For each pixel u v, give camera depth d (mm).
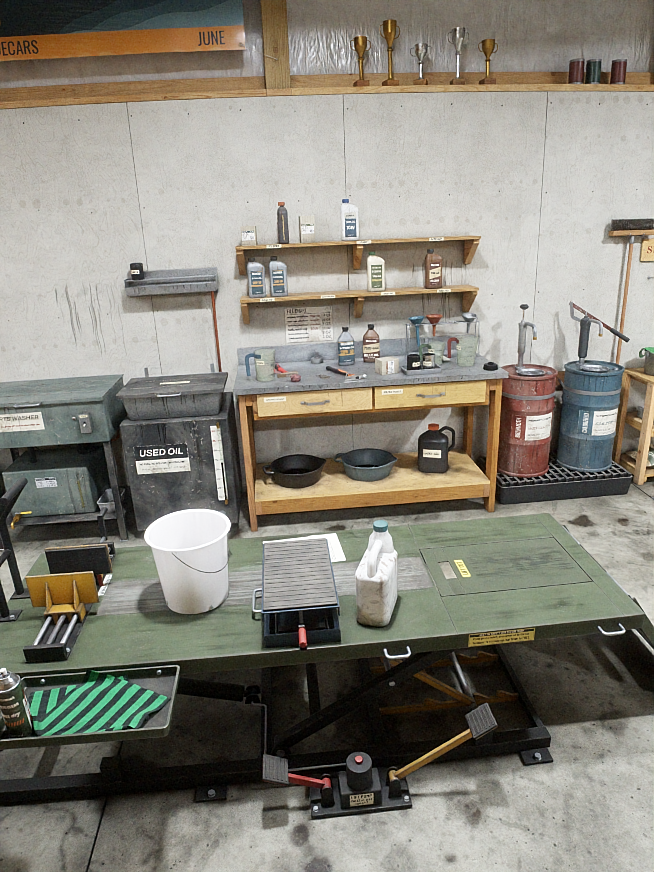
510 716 2142
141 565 2212
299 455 3836
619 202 3634
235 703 2263
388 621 1822
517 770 1925
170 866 1668
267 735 2056
